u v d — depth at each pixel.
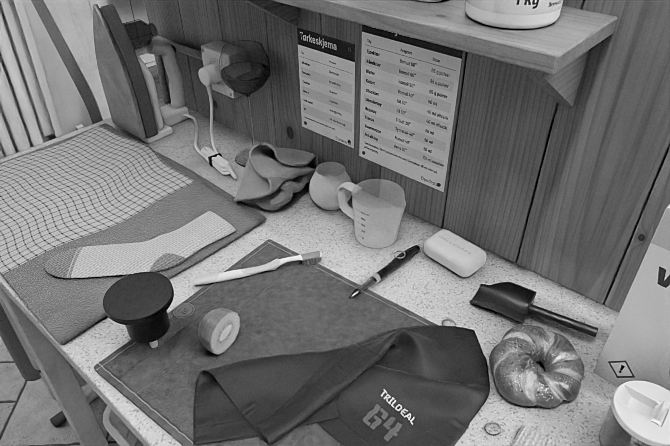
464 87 0.733
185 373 0.657
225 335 0.671
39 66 1.045
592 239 0.710
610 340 0.619
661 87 0.573
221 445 0.582
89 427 1.431
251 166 0.947
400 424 0.598
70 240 0.853
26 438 1.577
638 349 0.598
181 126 1.177
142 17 2.812
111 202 0.935
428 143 0.819
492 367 0.645
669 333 0.562
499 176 0.762
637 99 0.594
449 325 0.720
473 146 0.768
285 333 0.706
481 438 0.591
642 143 0.612
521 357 0.634
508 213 0.781
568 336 0.703
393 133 0.857
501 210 0.787
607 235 0.693
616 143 0.632
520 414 0.613
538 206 0.742
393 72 0.801
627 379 0.626
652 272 0.547
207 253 0.828
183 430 0.597
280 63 0.962
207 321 0.653
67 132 1.192
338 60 0.864
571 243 0.734
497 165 0.756
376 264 0.817
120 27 1.004
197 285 0.784
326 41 0.862
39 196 0.951
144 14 2.814
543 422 0.605
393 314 0.730
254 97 1.060
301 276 0.791
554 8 0.528
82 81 1.161
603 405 0.622
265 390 0.628
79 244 0.846
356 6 0.606
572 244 0.734
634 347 0.600
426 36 0.562
